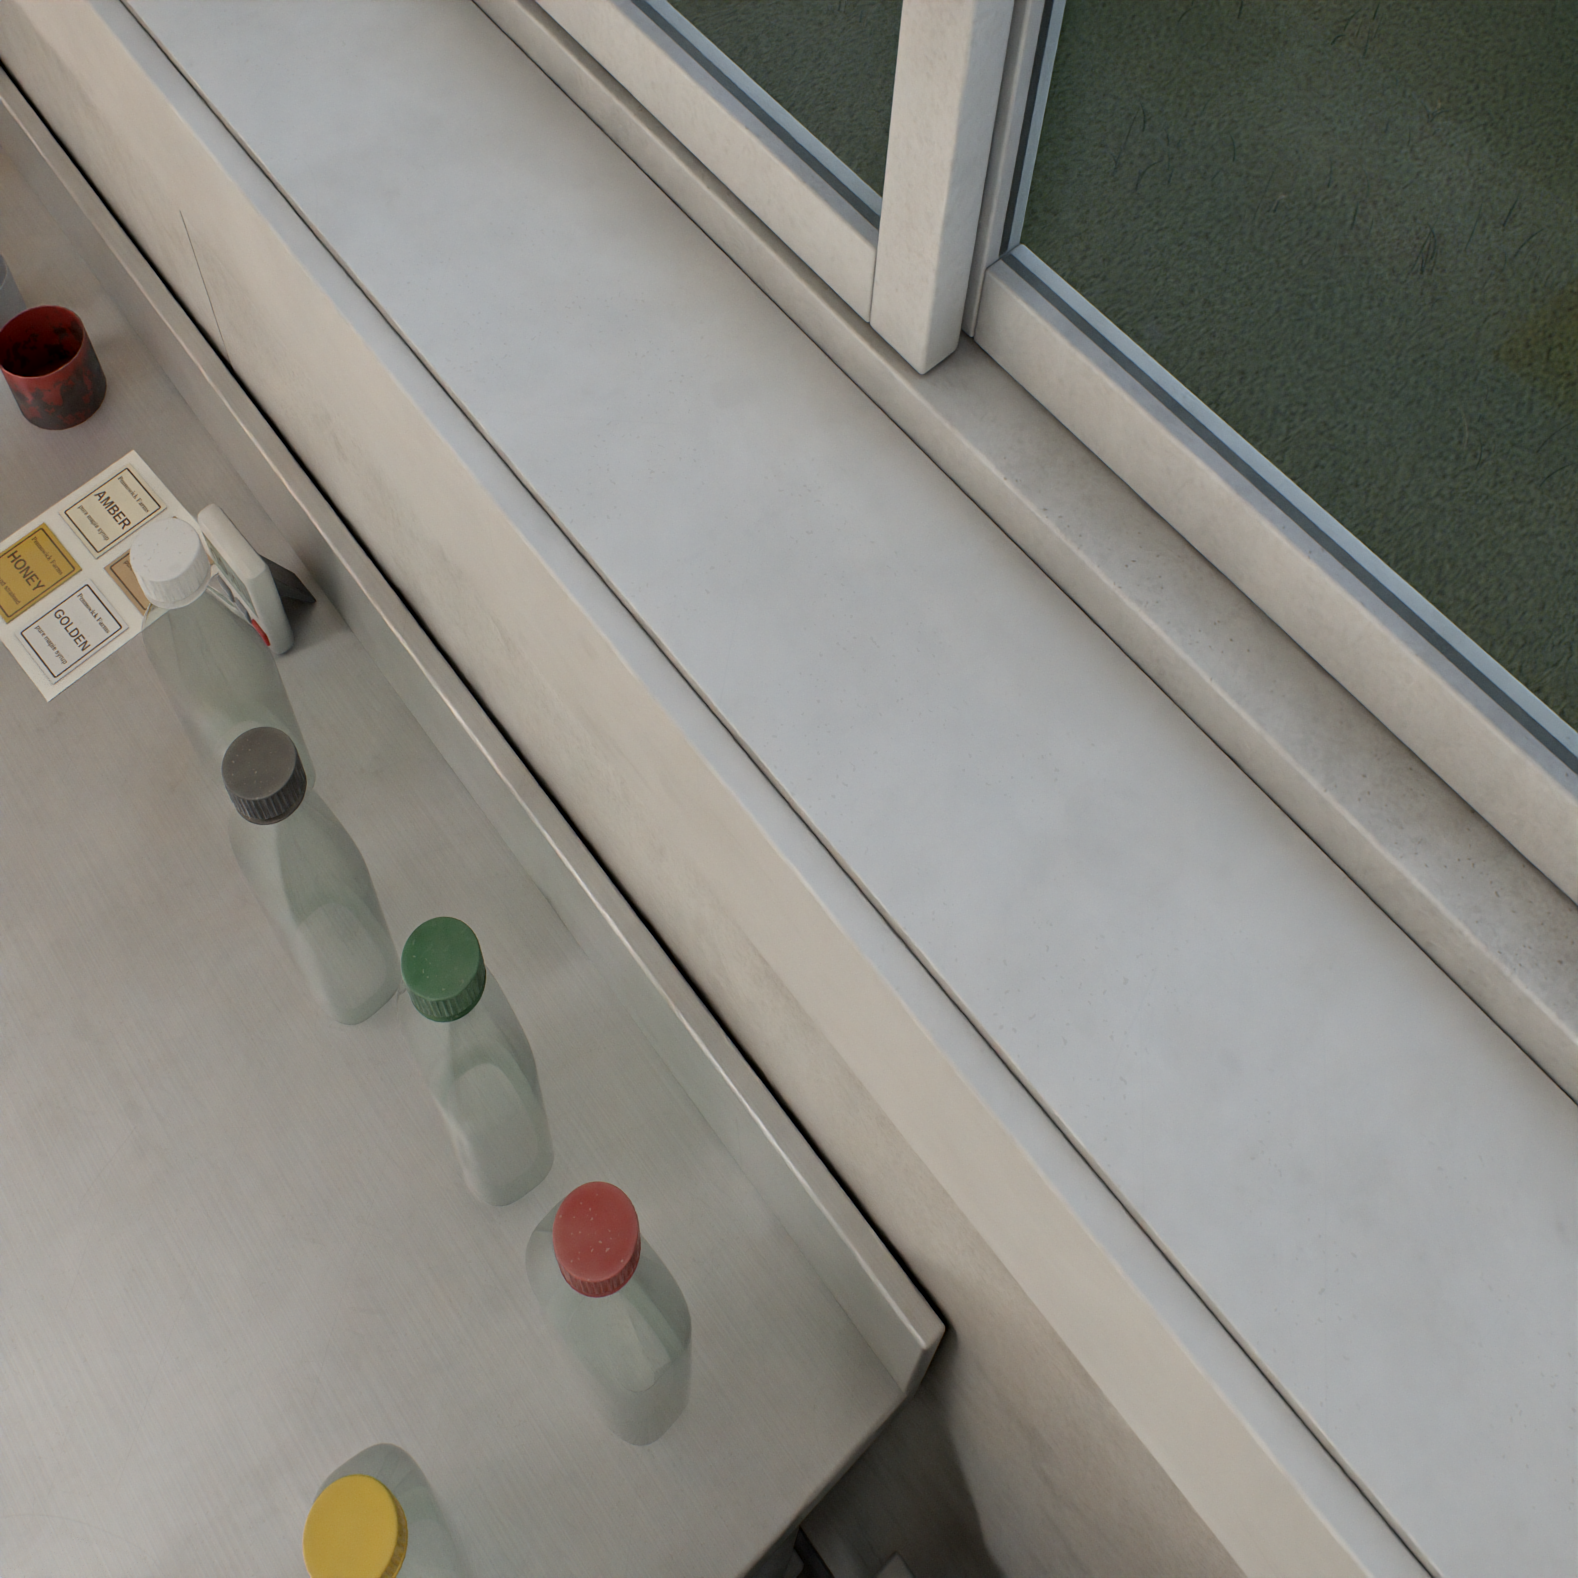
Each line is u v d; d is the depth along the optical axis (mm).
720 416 656
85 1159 837
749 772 575
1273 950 541
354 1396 782
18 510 1055
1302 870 557
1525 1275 487
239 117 741
